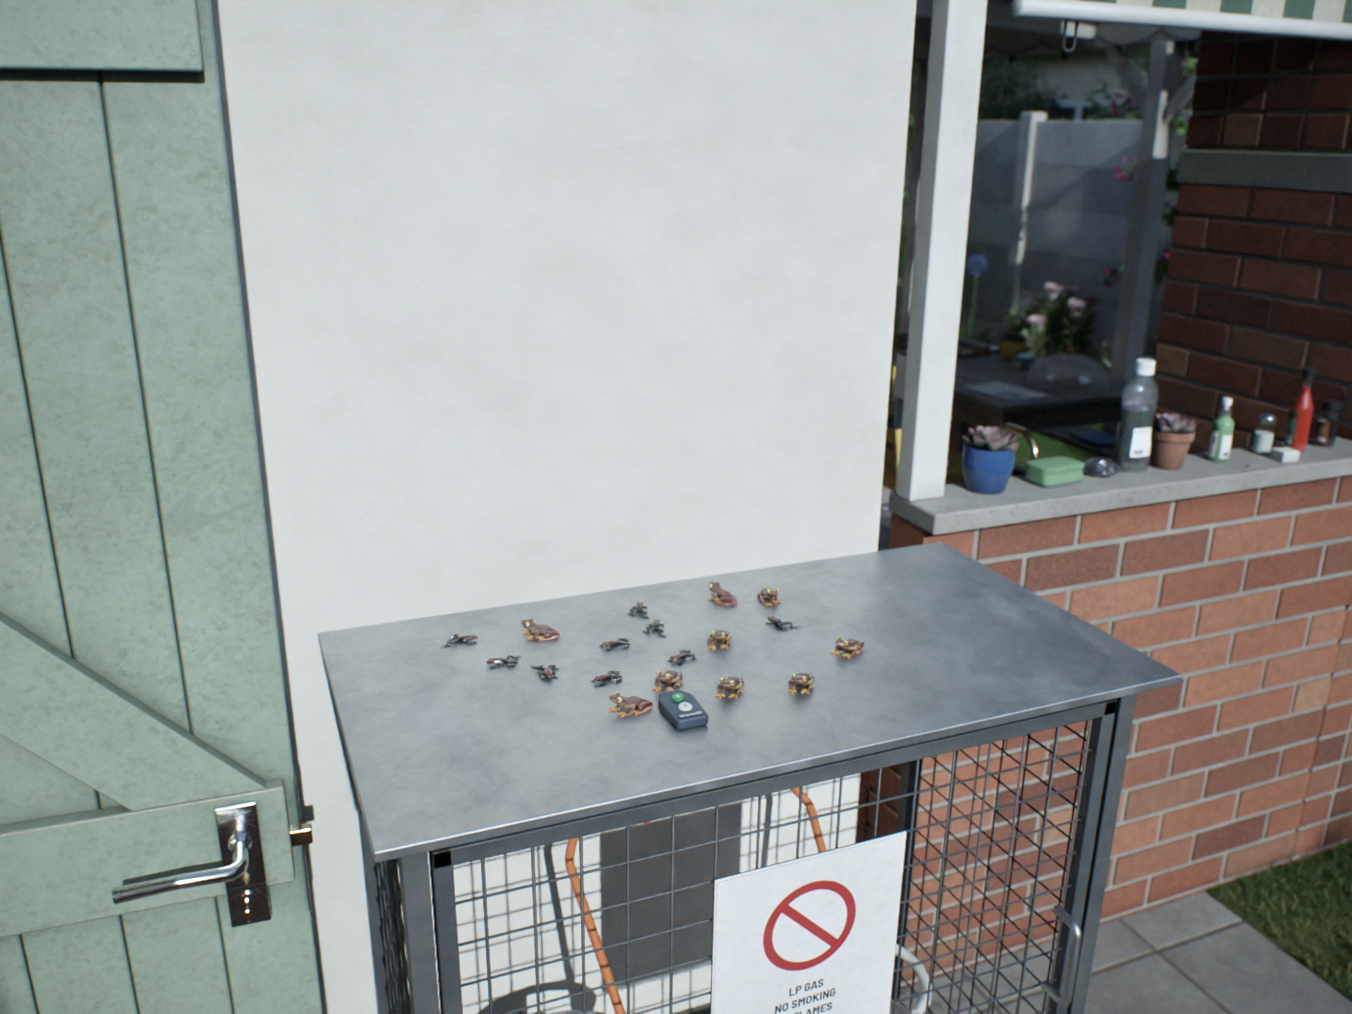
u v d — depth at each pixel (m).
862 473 1.670
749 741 1.168
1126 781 2.471
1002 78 13.031
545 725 1.194
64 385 1.007
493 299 1.380
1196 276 2.897
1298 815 2.769
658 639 1.400
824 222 1.522
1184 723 2.490
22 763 1.094
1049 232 8.278
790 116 1.457
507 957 1.686
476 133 1.314
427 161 1.302
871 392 1.633
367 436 1.371
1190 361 2.948
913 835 1.862
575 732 1.181
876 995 1.338
